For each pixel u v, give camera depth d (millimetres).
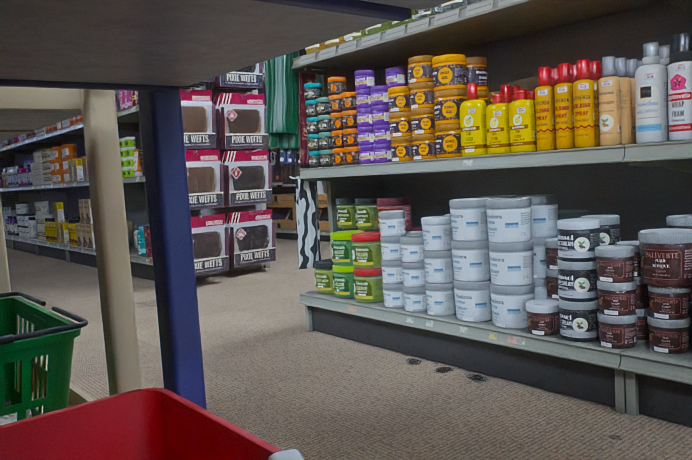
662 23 1697
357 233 2154
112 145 945
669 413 1368
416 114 1874
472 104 1716
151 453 731
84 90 934
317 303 2259
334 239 2186
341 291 2188
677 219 1426
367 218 2239
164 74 662
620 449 1261
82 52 530
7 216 6568
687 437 1295
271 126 2279
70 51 523
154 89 736
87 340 2431
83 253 4767
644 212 1787
